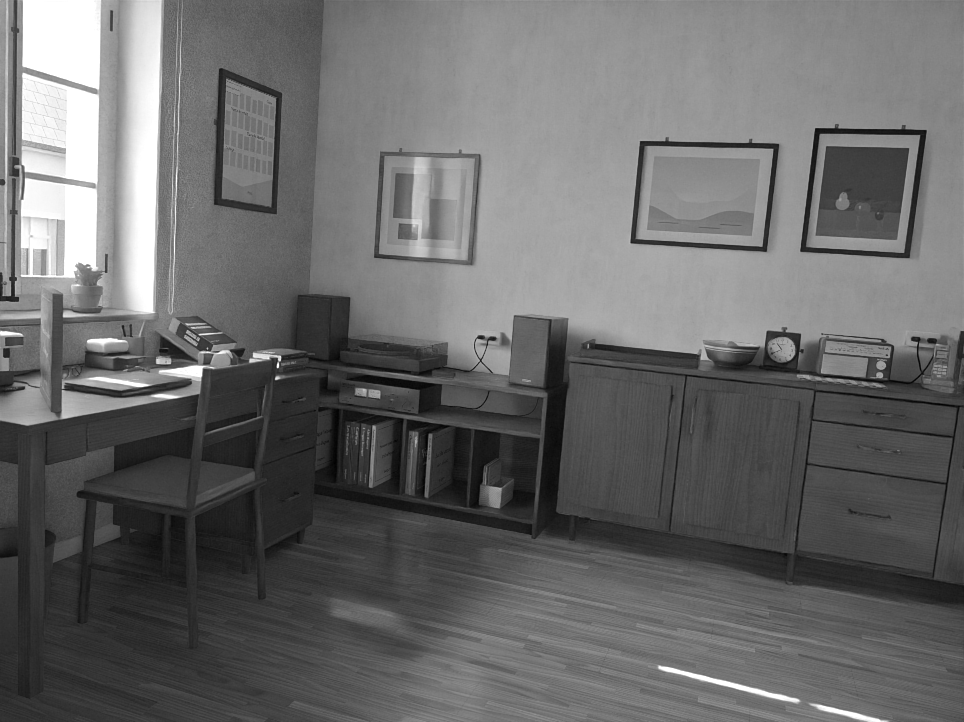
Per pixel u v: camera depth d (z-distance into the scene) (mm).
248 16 3580
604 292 3776
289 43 3898
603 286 3775
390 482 3964
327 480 3913
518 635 2583
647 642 2603
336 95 4166
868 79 3320
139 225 3213
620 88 3669
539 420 3821
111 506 3122
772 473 3128
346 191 4195
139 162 3186
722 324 3606
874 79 3312
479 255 3973
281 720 2008
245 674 2214
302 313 3925
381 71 4068
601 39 3679
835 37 3348
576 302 3826
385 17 4034
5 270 2782
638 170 3652
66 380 2521
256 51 3662
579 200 3779
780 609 2956
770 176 3463
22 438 1938
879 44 3295
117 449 3043
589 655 2483
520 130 3847
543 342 3517
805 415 3071
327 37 4155
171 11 3130
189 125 3299
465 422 3630
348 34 4113
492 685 2258
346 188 4193
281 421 2959
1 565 2161
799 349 3384
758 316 3550
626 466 3324
